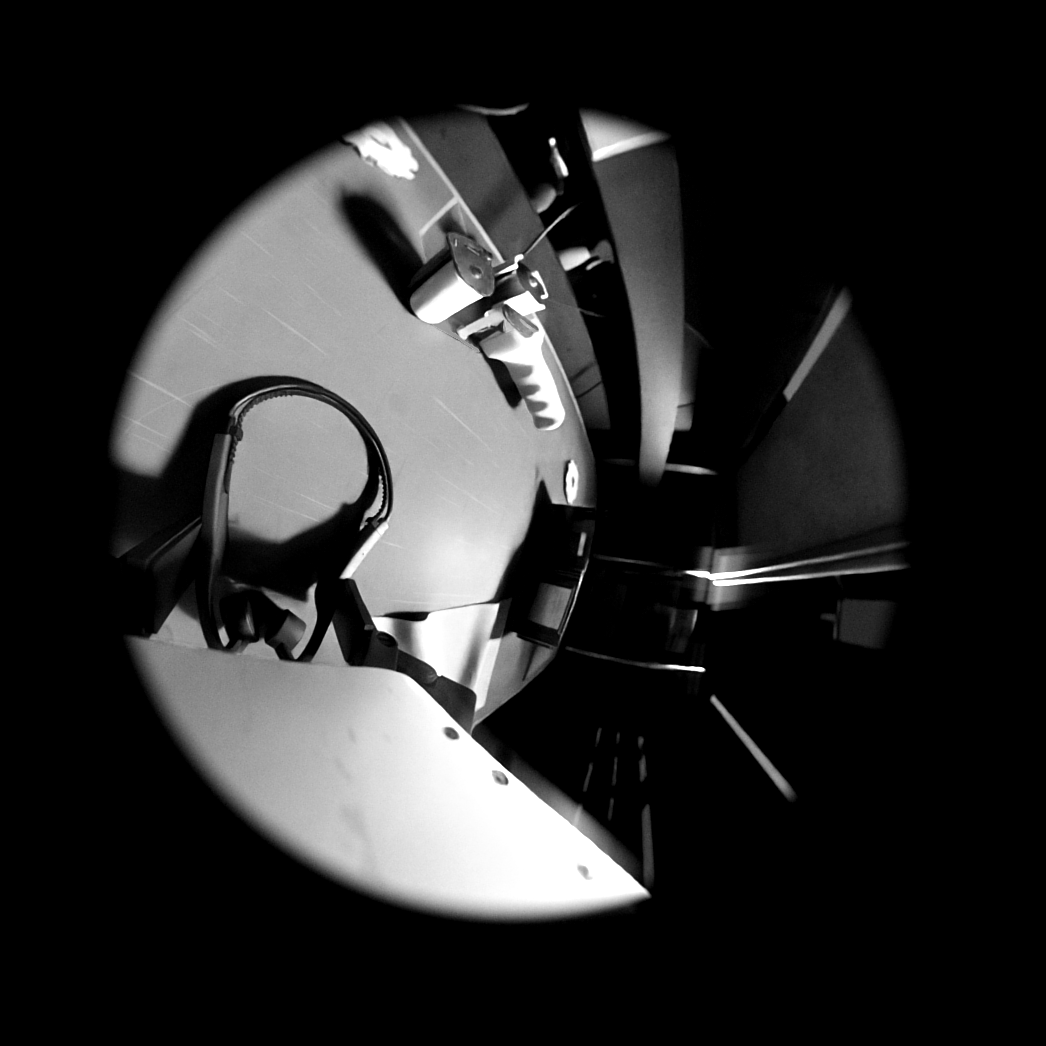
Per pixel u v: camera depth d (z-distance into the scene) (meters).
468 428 0.185
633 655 2.747
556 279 0.217
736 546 0.377
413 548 0.150
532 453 0.297
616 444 0.673
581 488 0.564
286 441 0.063
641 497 3.676
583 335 0.332
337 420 0.087
